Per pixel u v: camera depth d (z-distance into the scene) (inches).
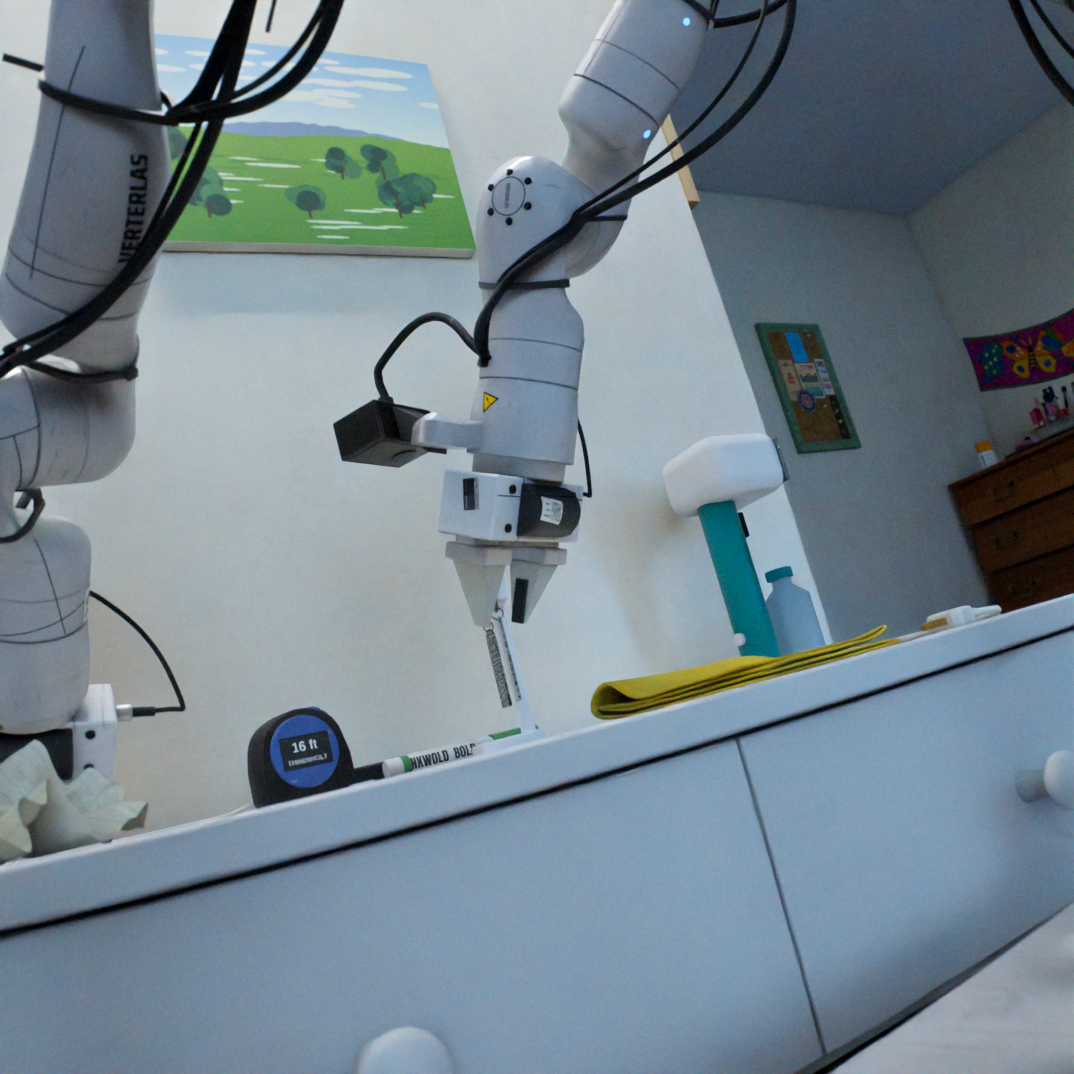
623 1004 16.47
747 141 134.05
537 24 51.13
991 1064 8.92
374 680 34.94
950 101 135.00
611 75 23.42
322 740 27.08
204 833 13.69
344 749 27.54
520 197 23.79
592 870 17.05
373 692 34.77
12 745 20.93
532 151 47.57
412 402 39.52
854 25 113.09
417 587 36.95
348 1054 14.12
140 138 15.88
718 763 19.08
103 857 12.94
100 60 14.90
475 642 37.34
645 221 49.74
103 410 19.37
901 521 141.43
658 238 49.77
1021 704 24.14
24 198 16.03
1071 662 25.77
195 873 13.45
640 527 42.97
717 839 18.49
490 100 47.41
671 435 45.64
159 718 30.99
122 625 31.37
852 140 140.13
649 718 17.95
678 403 46.53
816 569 129.70
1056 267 146.14
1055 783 21.78
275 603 34.12
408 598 36.62
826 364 143.74
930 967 19.97
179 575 32.82
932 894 20.65
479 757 16.15
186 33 40.15
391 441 27.43
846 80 124.45
